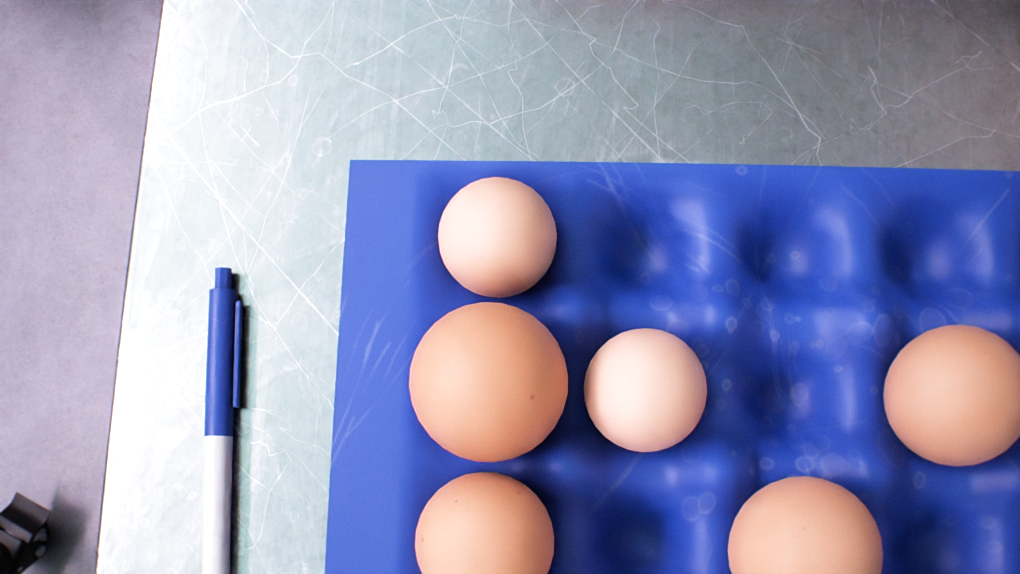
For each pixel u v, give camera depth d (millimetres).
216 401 361
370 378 340
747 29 380
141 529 364
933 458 308
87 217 1246
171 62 397
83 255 1237
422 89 386
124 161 1255
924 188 340
